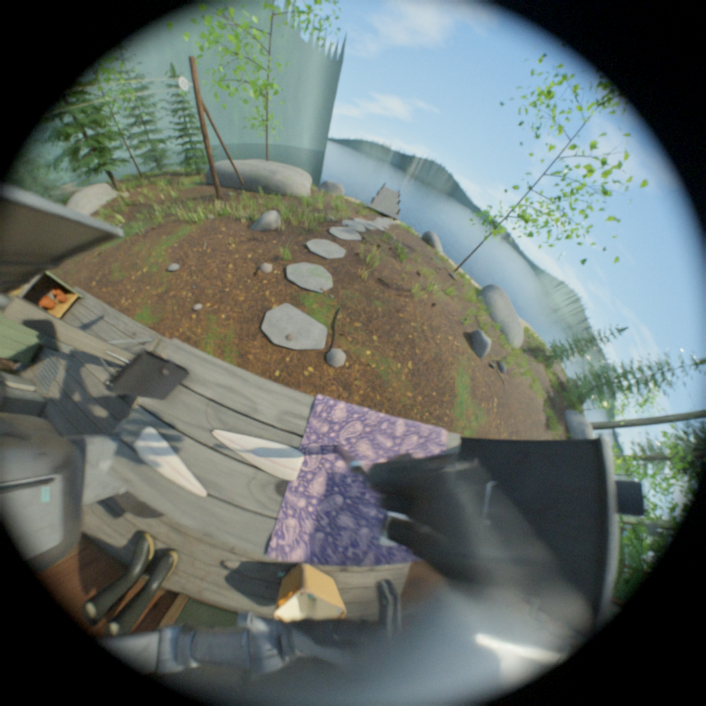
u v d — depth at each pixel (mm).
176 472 197
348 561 206
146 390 194
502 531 195
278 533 210
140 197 1417
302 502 251
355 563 206
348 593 470
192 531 446
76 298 574
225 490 221
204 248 1211
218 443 255
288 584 398
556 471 165
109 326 669
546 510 143
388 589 130
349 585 499
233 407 294
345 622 82
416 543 68
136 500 285
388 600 107
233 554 458
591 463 109
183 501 182
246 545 182
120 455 163
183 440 233
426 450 362
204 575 341
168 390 248
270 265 1296
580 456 133
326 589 403
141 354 168
